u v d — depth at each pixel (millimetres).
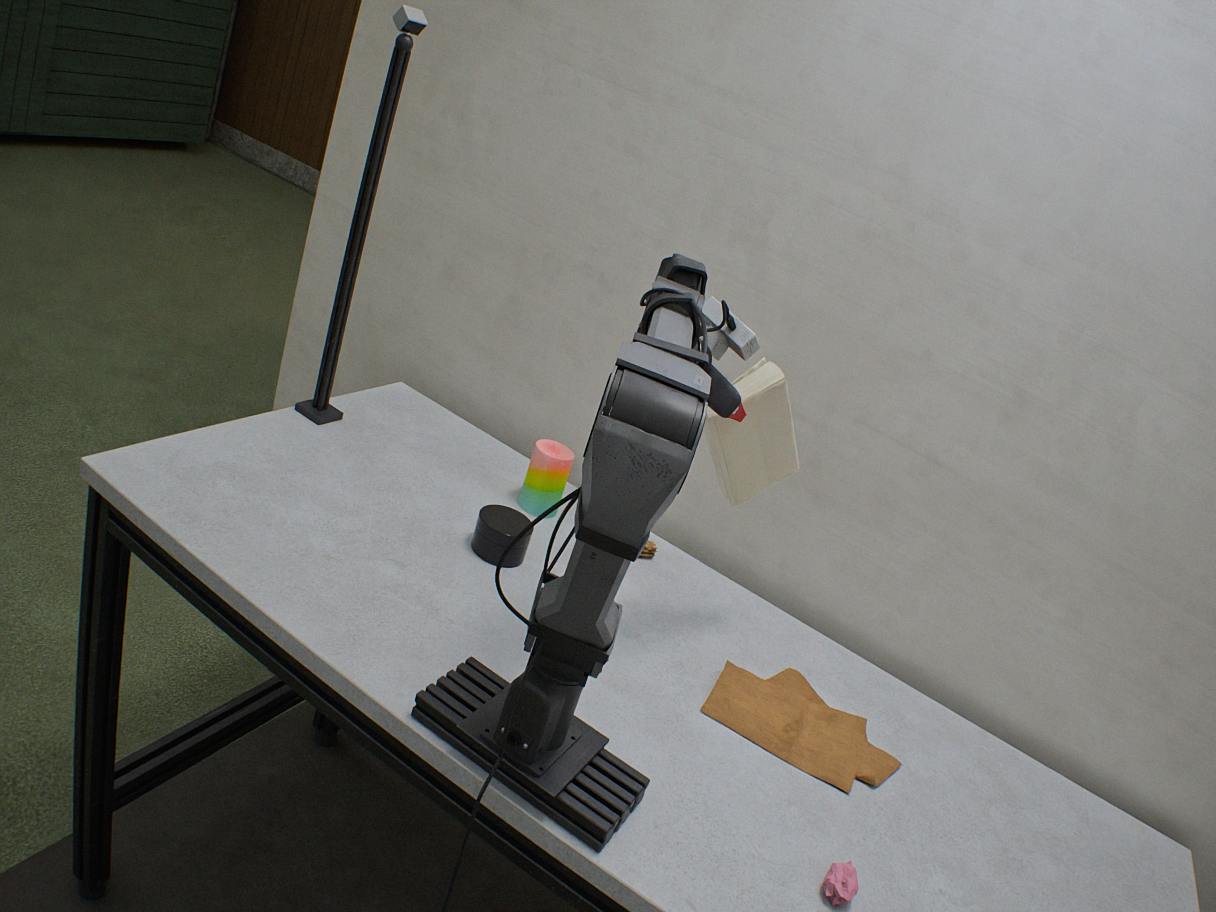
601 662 921
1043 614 1390
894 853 1085
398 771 1025
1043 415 1340
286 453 1396
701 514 1626
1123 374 1277
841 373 1469
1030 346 1331
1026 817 1247
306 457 1408
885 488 1470
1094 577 1345
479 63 1660
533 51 1607
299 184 6329
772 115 1441
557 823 943
